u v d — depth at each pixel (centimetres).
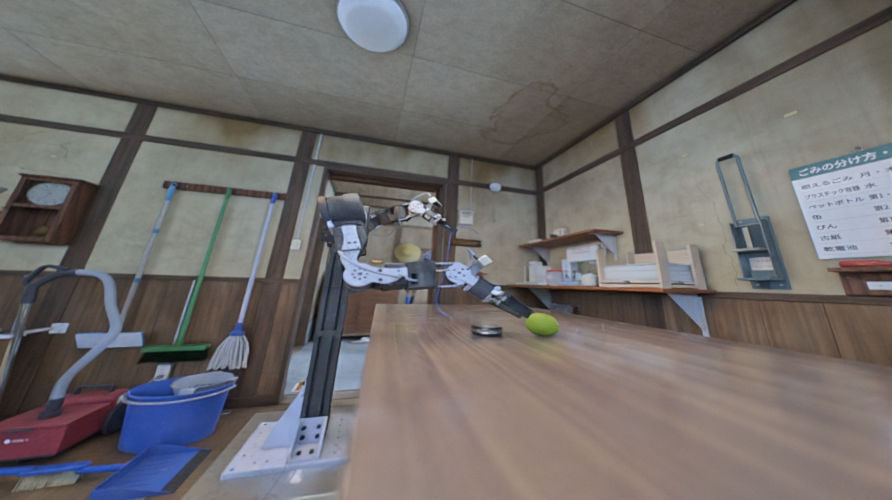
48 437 105.2
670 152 145.1
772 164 106.6
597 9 114.8
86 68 156.6
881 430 22.4
